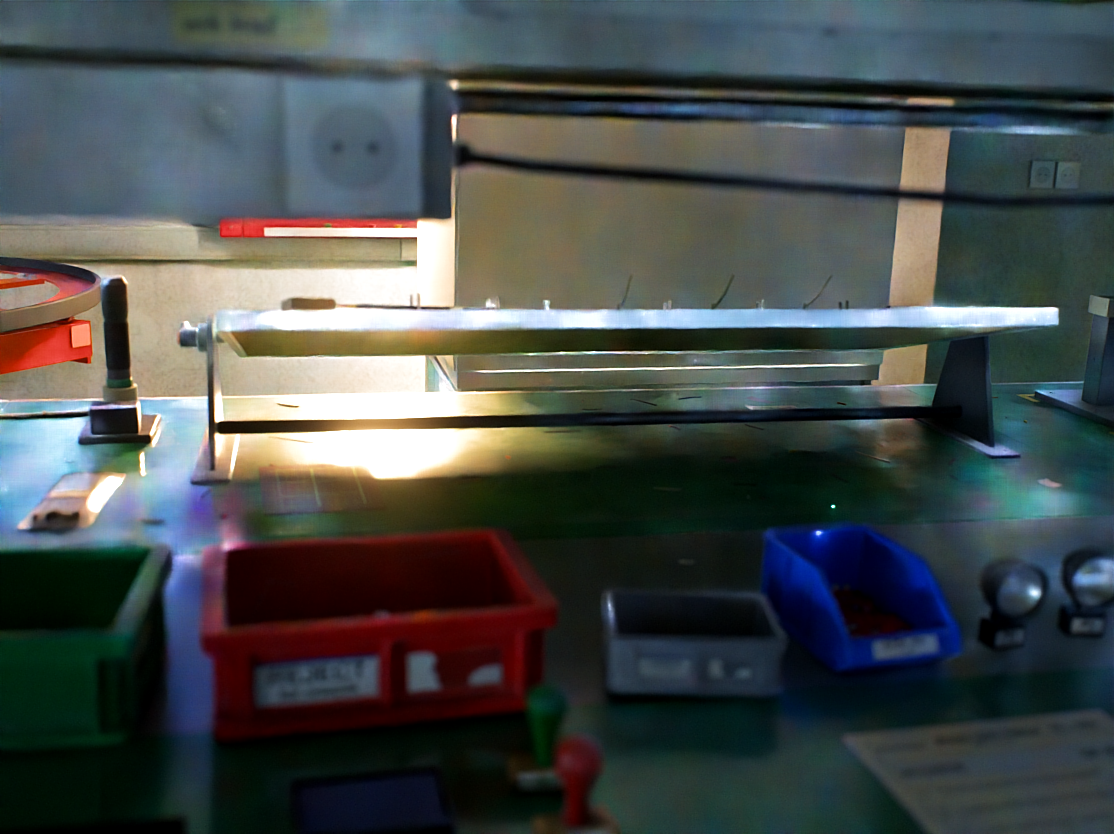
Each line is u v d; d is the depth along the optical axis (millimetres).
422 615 849
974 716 908
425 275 2629
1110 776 826
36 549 953
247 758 819
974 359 1671
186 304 3423
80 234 3284
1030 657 1014
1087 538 1311
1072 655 1020
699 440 1654
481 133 2134
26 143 701
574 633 1033
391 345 1558
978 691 948
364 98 723
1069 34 816
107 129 708
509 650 877
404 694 863
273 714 841
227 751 827
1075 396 1937
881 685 953
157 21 702
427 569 1019
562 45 751
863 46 790
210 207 730
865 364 2410
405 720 860
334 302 1369
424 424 1550
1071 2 3709
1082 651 1028
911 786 806
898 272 3548
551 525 1297
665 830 751
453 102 746
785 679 960
